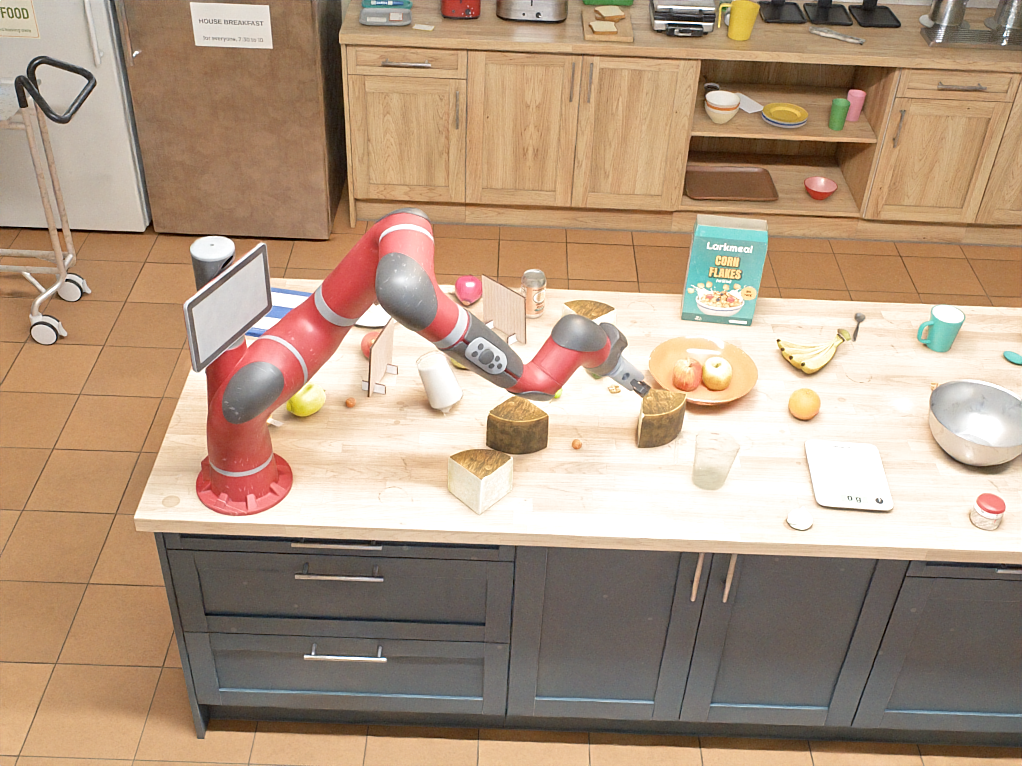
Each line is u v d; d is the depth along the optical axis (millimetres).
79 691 3205
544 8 4752
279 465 2582
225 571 2709
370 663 2908
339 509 2514
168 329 4554
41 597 3463
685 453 2703
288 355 2330
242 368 2310
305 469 2610
